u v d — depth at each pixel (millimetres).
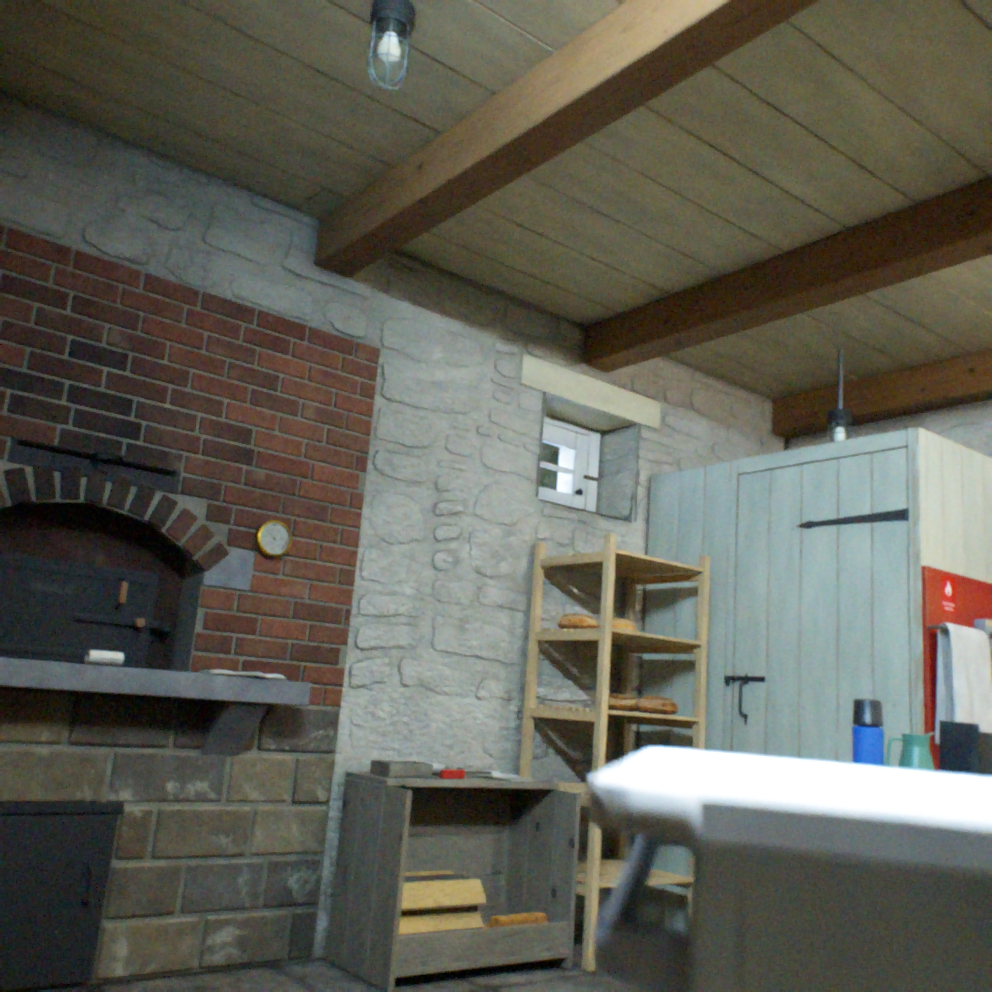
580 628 4162
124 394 3337
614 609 4654
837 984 409
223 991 3081
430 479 4090
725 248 3886
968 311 4286
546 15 2673
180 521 3388
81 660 3288
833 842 365
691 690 4433
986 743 2850
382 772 3553
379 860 3370
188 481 3425
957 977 402
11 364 3123
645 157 3301
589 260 4079
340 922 3485
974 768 2797
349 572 3774
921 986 403
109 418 3286
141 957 3148
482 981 3409
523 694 4248
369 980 3282
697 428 5177
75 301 3265
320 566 3700
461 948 3378
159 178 3519
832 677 3888
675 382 5118
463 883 3541
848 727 3794
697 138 3175
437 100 3082
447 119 3177
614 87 2627
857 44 2694
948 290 4102
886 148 3156
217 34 2864
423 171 3292
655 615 4691
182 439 3430
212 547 3448
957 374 4765
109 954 3091
